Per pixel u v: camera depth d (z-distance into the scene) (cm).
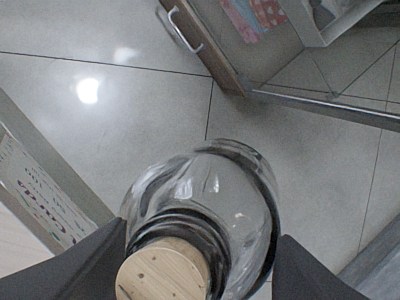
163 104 123.5
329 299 7.1
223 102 129.1
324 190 146.1
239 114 131.4
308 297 7.7
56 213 56.3
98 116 118.4
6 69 108.9
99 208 99.8
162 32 119.8
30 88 111.6
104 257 8.4
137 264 7.6
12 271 29.0
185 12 106.7
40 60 111.1
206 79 126.2
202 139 129.1
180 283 7.5
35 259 29.4
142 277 7.7
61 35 111.7
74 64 114.0
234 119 131.1
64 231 52.8
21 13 107.6
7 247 28.6
